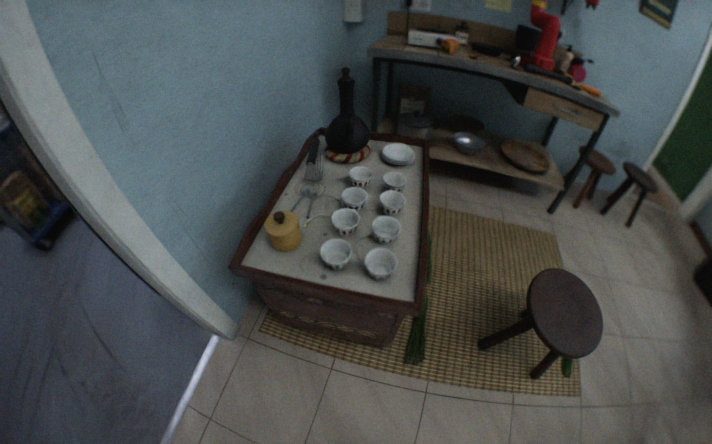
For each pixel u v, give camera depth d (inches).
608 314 31.35
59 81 8.17
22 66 5.43
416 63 37.05
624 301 32.21
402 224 24.56
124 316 35.30
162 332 34.00
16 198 38.43
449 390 28.33
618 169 48.69
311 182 29.27
